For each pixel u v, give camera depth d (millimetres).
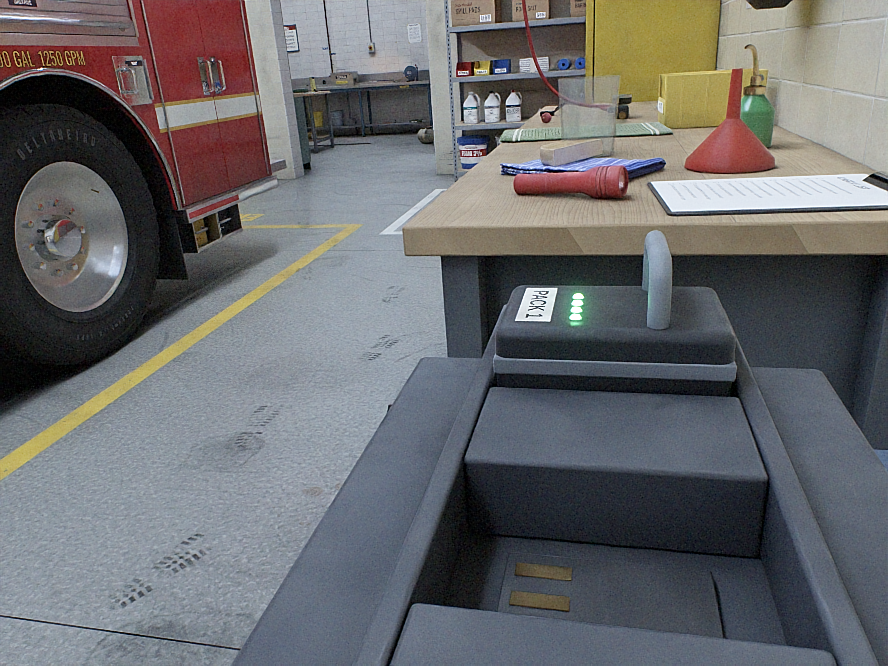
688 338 361
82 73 2712
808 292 852
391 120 11748
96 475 2054
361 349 2838
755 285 863
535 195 1003
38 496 1968
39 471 2096
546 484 318
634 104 2506
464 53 6607
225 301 3560
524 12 2410
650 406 357
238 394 2512
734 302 877
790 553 260
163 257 3460
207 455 2121
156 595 1558
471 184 1126
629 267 889
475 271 883
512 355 386
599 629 222
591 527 322
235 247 4665
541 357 383
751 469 299
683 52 2612
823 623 221
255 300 3542
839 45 1205
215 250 4621
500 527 334
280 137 7336
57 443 2254
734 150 1068
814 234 763
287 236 4876
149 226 3162
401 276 3777
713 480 299
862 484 357
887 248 753
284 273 3982
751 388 369
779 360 893
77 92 2849
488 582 308
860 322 852
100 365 2857
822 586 233
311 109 9404
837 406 434
